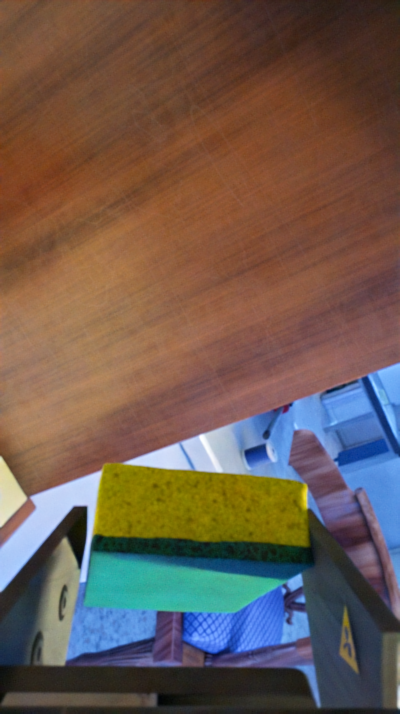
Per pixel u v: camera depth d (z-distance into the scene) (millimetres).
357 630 98
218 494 136
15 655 94
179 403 437
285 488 141
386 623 88
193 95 356
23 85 382
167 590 157
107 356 439
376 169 343
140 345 428
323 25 324
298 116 344
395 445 3336
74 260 418
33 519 669
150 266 403
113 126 376
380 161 340
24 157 400
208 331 409
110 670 82
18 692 77
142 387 440
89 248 411
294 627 2803
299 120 344
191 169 372
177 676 81
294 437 1454
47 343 450
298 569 134
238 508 135
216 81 349
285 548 131
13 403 480
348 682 103
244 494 138
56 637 122
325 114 339
